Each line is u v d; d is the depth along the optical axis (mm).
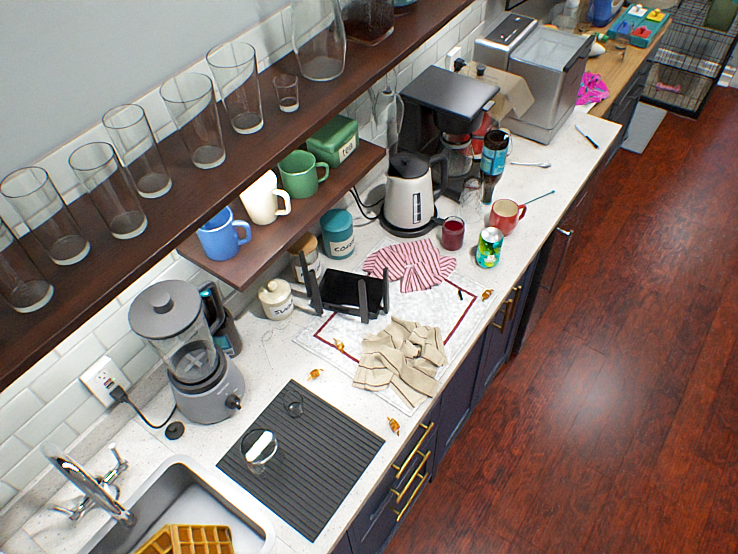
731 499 2060
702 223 2934
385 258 1642
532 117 1919
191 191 993
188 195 987
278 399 1382
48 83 876
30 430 1136
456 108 1588
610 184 3144
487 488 2115
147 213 962
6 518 1170
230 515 1358
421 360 1412
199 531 1261
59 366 1127
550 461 2172
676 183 3131
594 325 2558
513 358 2464
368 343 1465
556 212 1766
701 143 3342
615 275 2736
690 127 3442
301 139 1094
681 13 3603
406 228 1700
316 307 1506
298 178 1282
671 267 2755
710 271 2732
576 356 2460
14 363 781
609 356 2454
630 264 2776
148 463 1298
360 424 1337
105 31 915
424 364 1417
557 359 2453
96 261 896
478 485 2123
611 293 2668
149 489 1266
